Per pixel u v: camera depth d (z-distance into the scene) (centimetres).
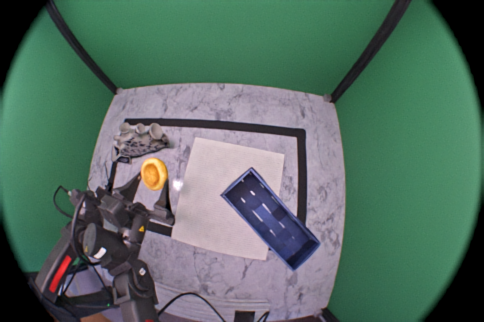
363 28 22.9
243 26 33.7
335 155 52.0
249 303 34.9
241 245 43.4
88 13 14.5
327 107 58.0
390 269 17.0
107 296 18.3
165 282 38.3
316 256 41.7
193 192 48.0
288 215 46.0
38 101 14.8
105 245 14.5
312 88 56.1
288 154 51.9
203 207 46.7
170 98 58.4
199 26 33.6
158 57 44.6
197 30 35.1
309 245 40.2
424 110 14.5
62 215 28.6
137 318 8.8
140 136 39.4
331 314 28.0
